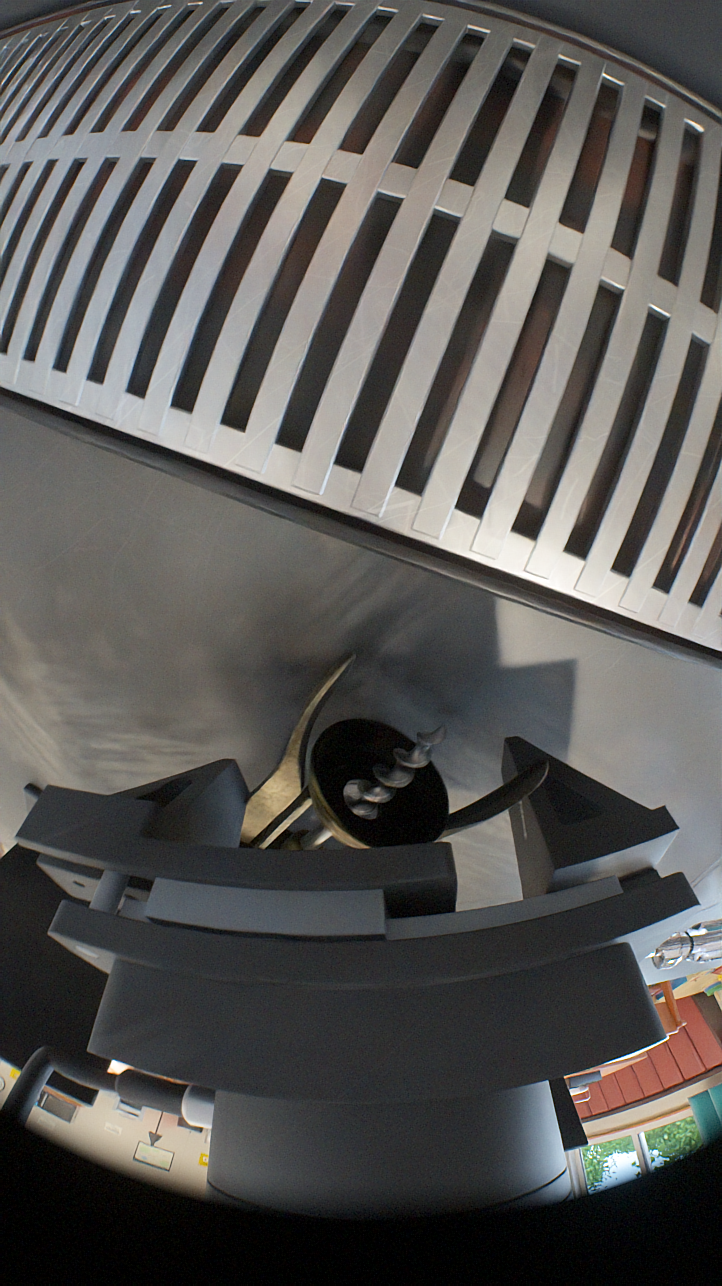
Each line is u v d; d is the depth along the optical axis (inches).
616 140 2.34
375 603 4.45
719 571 3.00
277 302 3.37
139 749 4.99
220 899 1.97
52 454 4.26
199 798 3.28
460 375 3.44
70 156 2.43
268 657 4.61
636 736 4.71
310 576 4.42
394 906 2.18
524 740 4.27
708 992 33.30
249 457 2.94
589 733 4.70
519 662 4.53
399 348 3.42
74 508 4.37
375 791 3.87
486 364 2.77
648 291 2.60
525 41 2.15
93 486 4.31
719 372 2.69
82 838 2.18
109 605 4.58
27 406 2.86
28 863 4.76
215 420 2.90
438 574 3.01
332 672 3.51
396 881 2.05
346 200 2.57
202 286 2.71
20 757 5.26
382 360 3.44
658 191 2.41
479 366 2.78
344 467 2.96
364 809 3.95
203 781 3.63
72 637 4.70
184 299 2.73
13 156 2.40
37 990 2.52
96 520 4.39
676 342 2.67
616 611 3.09
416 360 2.79
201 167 2.51
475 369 2.78
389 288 2.70
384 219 3.20
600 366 2.77
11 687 4.96
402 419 2.86
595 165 2.97
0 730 5.18
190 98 2.89
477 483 3.60
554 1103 2.38
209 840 3.22
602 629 3.03
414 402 2.84
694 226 2.45
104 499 4.34
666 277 3.17
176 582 4.48
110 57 2.16
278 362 2.81
